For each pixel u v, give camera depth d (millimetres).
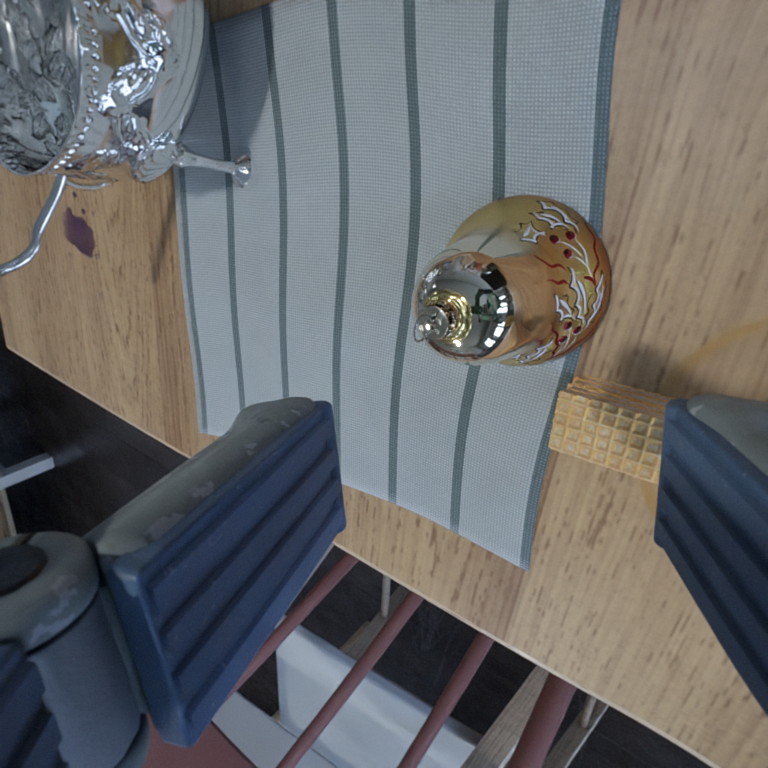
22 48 254
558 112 202
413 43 224
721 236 186
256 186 296
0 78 251
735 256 186
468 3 207
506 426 256
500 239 188
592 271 200
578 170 204
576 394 209
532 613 283
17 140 256
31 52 258
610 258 209
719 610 60
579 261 198
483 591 297
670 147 186
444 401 271
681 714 252
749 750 240
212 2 274
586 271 199
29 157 256
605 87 191
